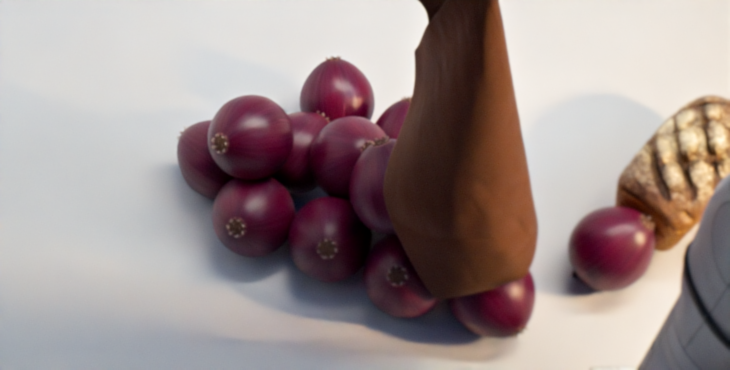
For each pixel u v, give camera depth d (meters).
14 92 1.016
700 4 1.053
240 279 0.827
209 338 0.784
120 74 1.028
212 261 0.843
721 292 0.496
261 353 0.770
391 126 0.860
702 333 0.524
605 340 0.752
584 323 0.766
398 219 0.717
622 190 0.787
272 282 0.822
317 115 0.881
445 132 0.653
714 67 0.977
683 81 0.965
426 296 0.742
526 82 0.982
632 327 0.758
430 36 0.680
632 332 0.754
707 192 0.749
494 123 0.638
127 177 0.921
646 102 0.948
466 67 0.625
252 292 0.816
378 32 1.053
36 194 0.910
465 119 0.638
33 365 0.770
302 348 0.771
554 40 1.026
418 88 0.723
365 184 0.736
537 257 0.821
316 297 0.808
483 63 0.617
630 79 0.974
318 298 0.807
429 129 0.669
